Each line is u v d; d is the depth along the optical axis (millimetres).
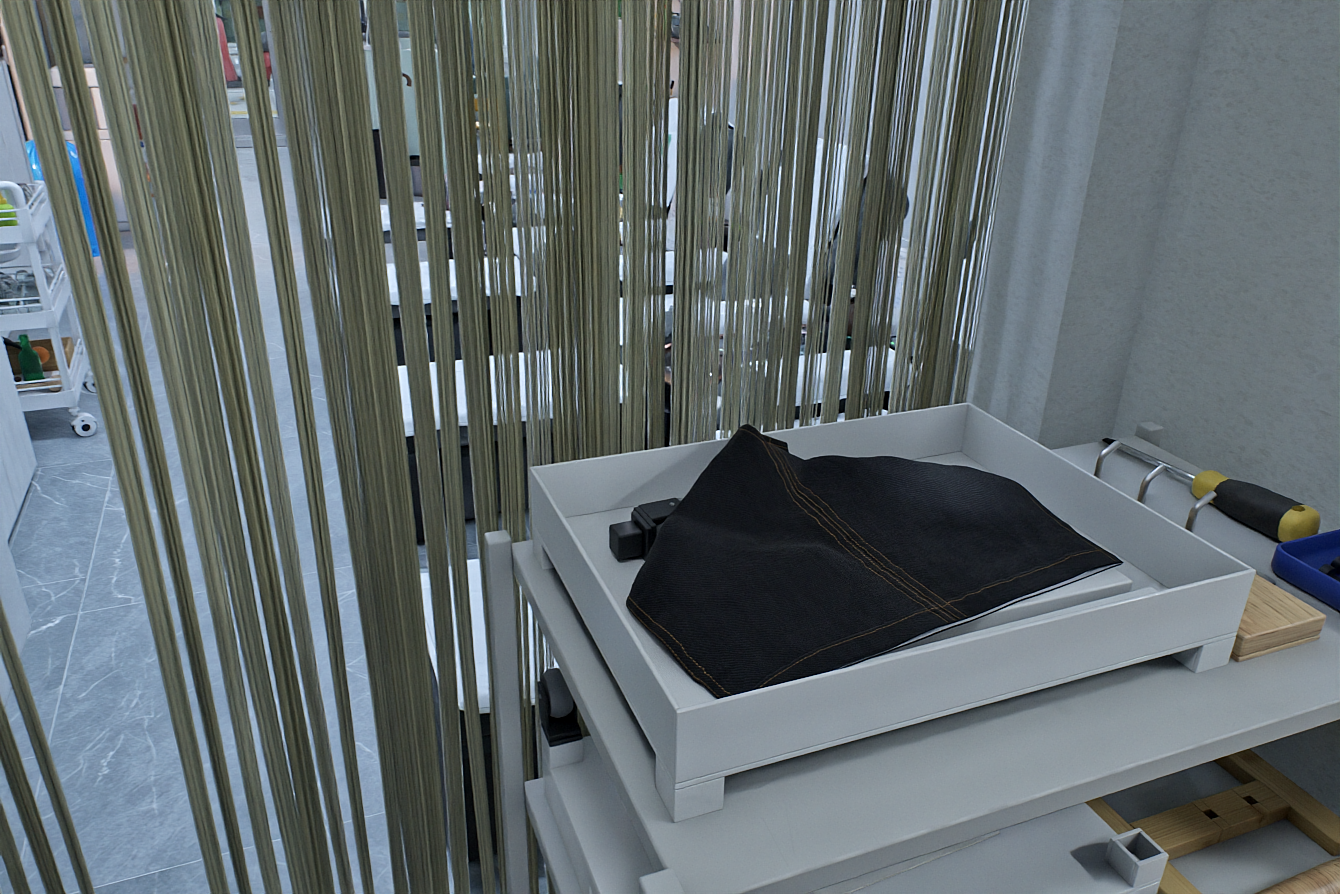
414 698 1063
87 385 3947
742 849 507
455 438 970
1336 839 820
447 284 913
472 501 3050
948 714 570
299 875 1109
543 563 739
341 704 1029
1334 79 807
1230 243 913
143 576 912
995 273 1064
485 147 864
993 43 1006
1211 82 909
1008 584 646
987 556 677
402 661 1038
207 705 991
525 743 1140
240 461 890
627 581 682
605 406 1019
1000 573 658
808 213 1017
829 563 649
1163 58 903
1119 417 1064
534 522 744
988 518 715
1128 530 716
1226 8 885
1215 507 856
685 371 1021
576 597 654
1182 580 677
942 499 728
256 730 2241
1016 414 1064
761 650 583
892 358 3004
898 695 547
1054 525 717
